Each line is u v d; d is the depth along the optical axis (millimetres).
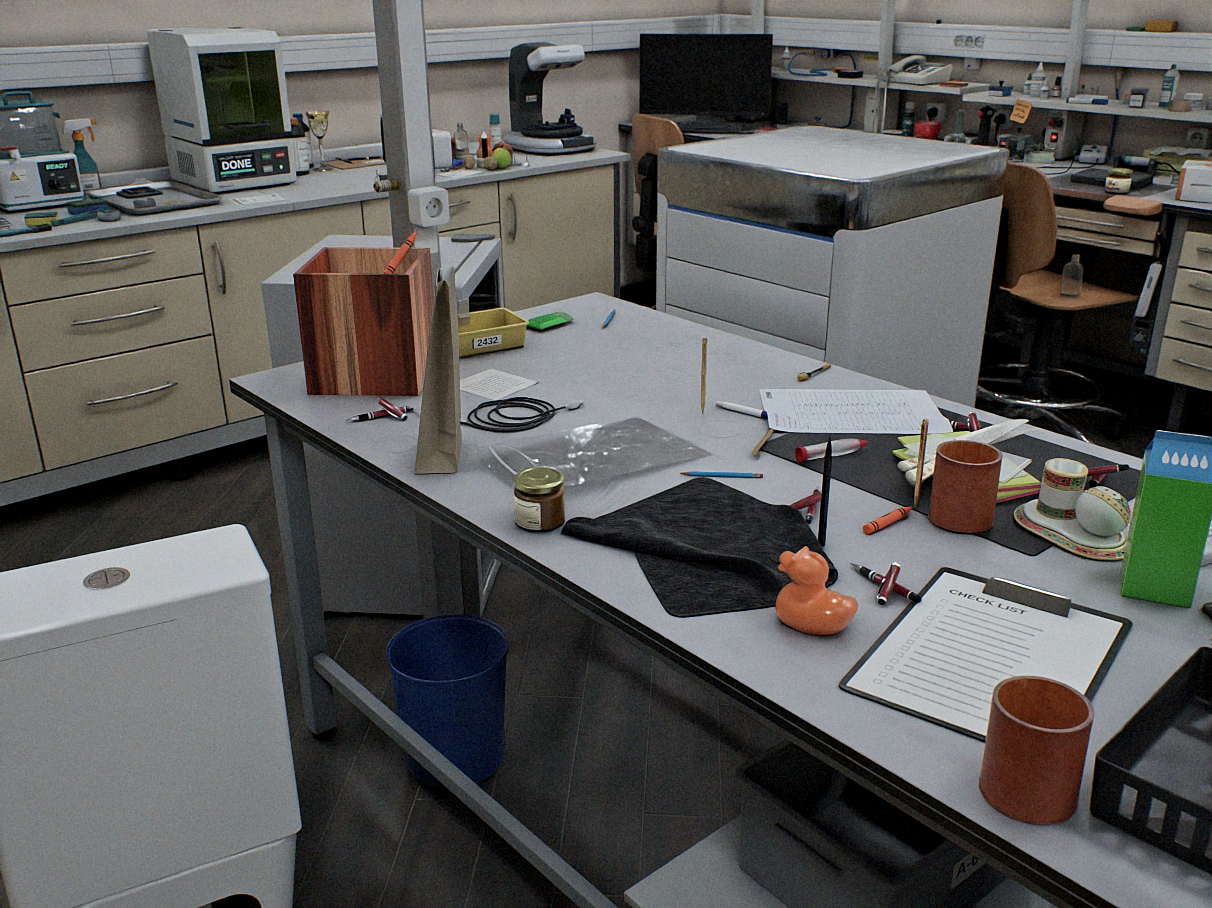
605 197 4392
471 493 1677
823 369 2158
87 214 3307
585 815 2215
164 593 1405
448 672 2414
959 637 1311
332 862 2106
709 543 1526
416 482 1712
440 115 4541
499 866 2093
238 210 3437
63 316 3224
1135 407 4174
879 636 1322
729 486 1687
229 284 3511
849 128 4962
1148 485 1341
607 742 2418
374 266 2152
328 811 2230
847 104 4961
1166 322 3557
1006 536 1542
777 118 5086
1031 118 4357
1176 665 1268
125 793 1460
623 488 1690
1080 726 1005
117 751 1435
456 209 3965
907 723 1173
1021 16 4284
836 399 2021
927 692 1214
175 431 3540
